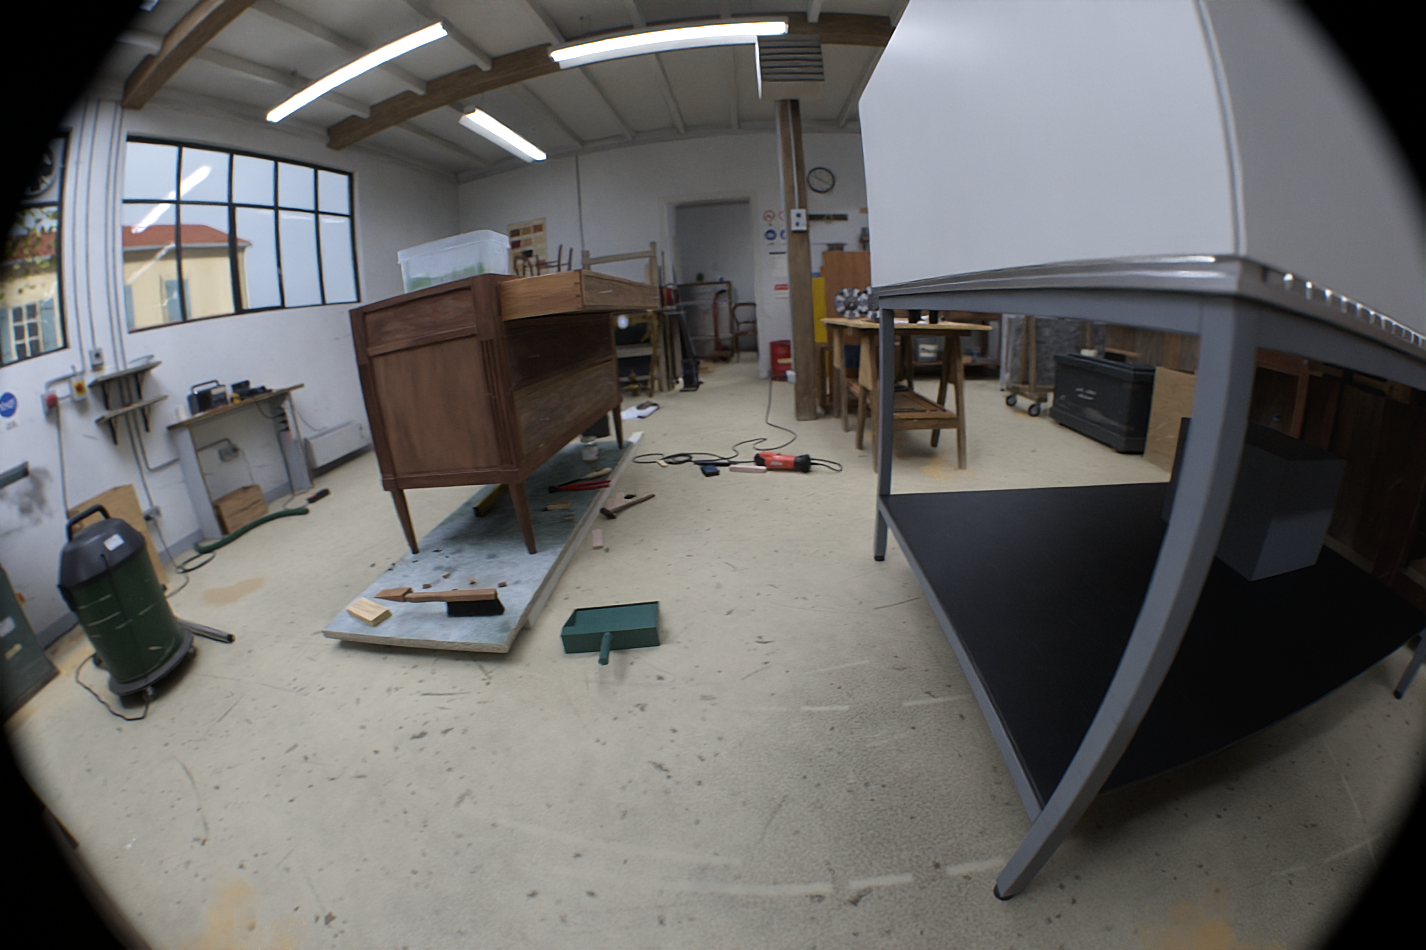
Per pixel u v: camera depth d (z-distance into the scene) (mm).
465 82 2470
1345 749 389
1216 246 194
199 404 1823
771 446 2781
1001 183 472
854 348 3311
